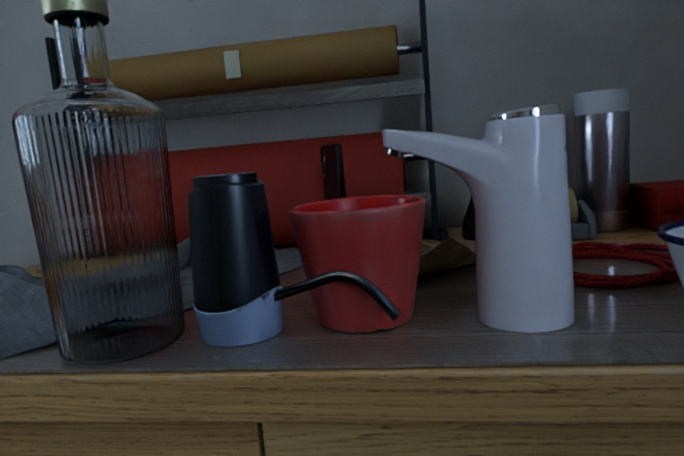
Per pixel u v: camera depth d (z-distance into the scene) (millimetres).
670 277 451
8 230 1038
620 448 356
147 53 938
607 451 358
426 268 513
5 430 433
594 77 830
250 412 343
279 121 920
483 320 387
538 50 837
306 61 765
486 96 860
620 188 717
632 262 535
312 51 761
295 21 889
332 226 366
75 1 356
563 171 356
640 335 341
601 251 574
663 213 679
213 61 787
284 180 775
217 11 907
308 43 765
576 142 745
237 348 380
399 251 376
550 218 352
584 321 376
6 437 434
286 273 621
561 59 834
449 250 498
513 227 355
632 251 550
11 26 970
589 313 392
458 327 385
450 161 380
